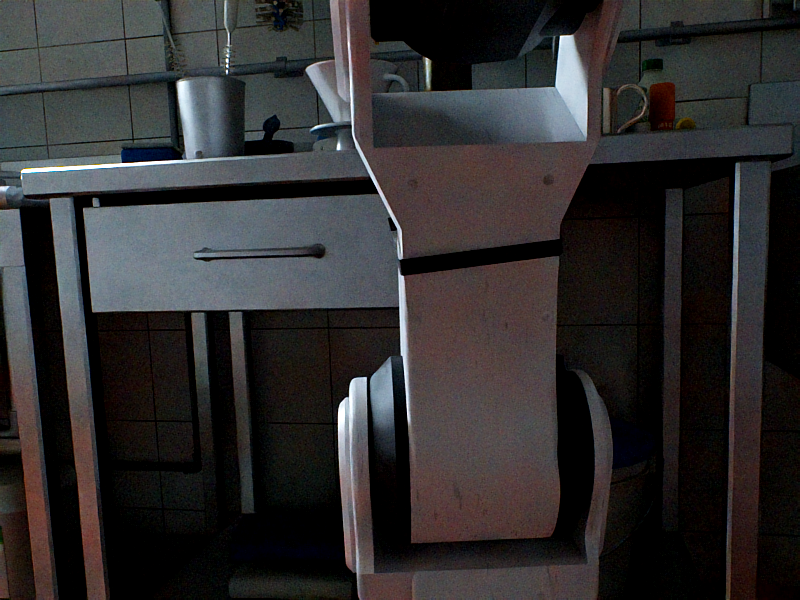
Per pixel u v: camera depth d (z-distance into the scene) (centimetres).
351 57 45.5
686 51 132.0
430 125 50.0
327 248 87.3
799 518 138.9
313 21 144.5
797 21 123.5
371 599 56.1
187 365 159.8
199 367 151.9
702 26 126.5
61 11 154.6
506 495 51.6
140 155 101.4
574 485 51.6
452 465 51.1
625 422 118.4
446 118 50.8
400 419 51.7
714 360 138.1
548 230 48.9
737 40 130.1
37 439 101.2
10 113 160.2
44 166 158.0
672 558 126.1
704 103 132.5
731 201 81.3
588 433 53.1
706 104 132.5
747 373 81.7
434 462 51.0
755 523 83.7
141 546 155.6
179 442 162.7
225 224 89.4
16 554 116.6
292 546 114.4
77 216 96.4
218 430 155.2
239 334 149.2
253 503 153.6
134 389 163.2
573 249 140.5
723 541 86.6
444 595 55.2
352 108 47.0
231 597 117.0
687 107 133.2
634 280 139.0
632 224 137.7
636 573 121.1
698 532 142.9
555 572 56.0
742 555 84.5
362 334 151.0
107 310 94.1
